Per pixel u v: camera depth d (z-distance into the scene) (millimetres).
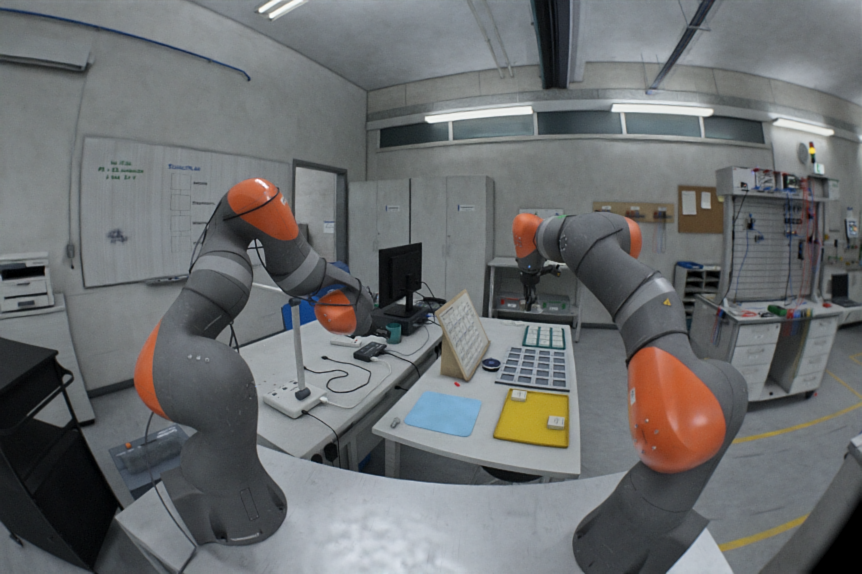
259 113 3054
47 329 1002
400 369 1273
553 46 2487
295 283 734
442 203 3804
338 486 574
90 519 400
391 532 437
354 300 827
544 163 3658
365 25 2947
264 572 293
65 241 1400
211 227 650
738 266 1332
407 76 4324
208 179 2560
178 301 473
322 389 1025
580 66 2921
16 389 354
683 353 289
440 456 1514
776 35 995
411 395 1056
